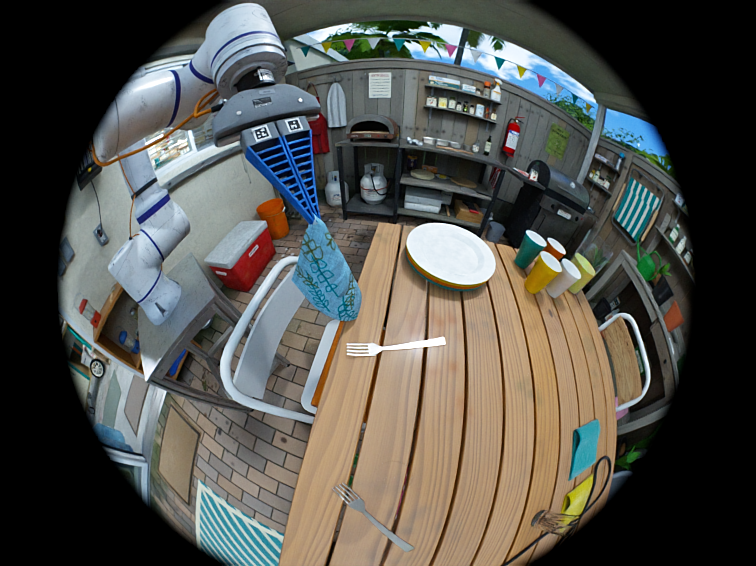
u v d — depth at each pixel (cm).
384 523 11.5
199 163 78.3
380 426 23.3
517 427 20.3
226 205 121.2
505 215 203.1
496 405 24.0
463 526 9.1
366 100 137.4
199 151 74.8
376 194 187.0
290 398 83.1
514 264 48.5
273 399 81.2
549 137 105.5
